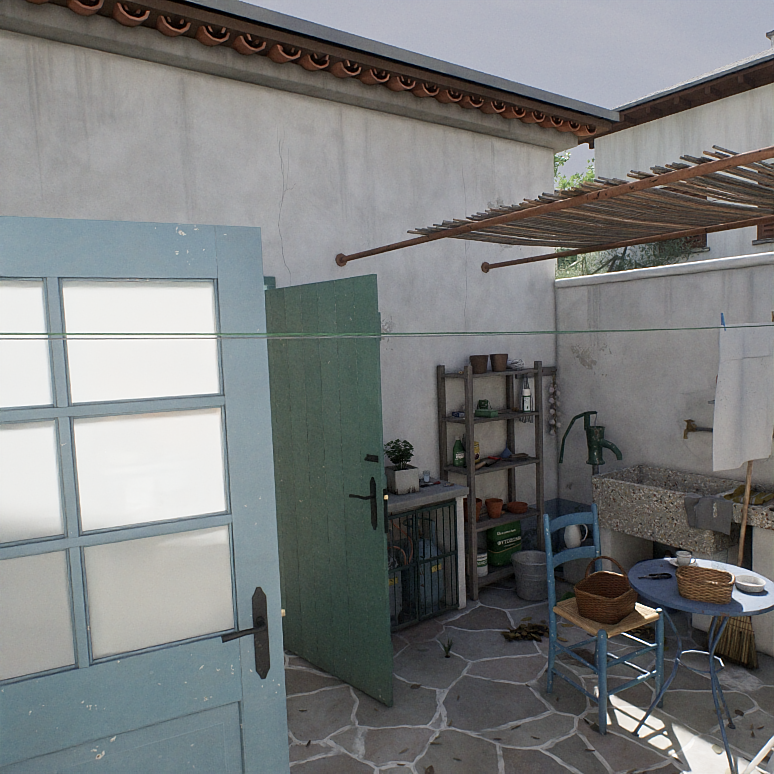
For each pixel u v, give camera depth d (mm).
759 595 2363
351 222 3786
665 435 4205
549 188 4779
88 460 1450
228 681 1606
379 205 3896
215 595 1595
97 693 1474
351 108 3746
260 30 3086
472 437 4016
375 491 2873
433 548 3926
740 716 2781
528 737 2689
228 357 1553
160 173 3134
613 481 3929
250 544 1607
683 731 2691
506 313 4582
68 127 2889
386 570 2887
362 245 3839
